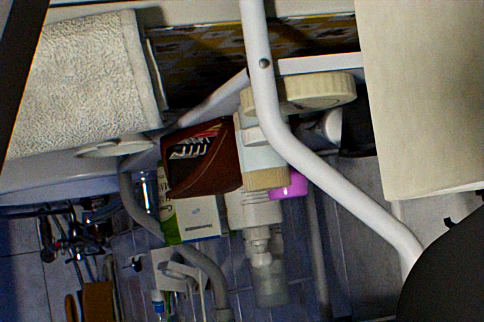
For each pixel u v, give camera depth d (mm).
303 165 893
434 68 254
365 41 282
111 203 2496
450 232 87
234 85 934
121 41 824
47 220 3868
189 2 899
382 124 281
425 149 263
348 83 944
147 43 840
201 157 1218
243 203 1286
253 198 1286
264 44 883
